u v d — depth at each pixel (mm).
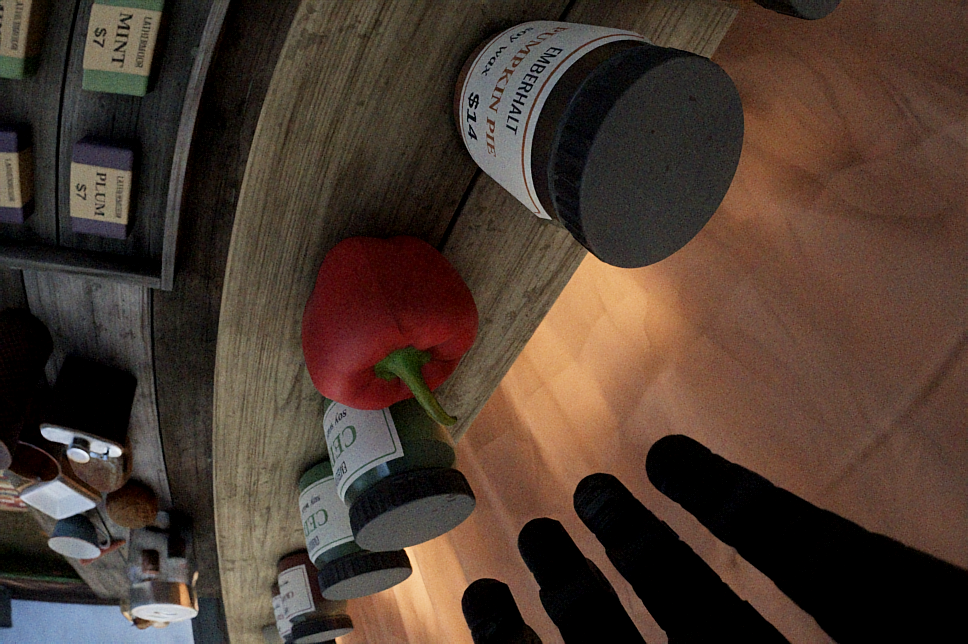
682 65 82
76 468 340
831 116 207
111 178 221
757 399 251
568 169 101
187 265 333
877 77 164
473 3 135
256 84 262
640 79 82
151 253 299
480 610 82
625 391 345
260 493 298
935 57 131
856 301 197
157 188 267
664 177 107
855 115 190
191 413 450
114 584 648
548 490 410
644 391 321
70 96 180
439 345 177
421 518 201
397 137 165
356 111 150
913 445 150
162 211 282
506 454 459
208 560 725
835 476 196
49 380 314
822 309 211
